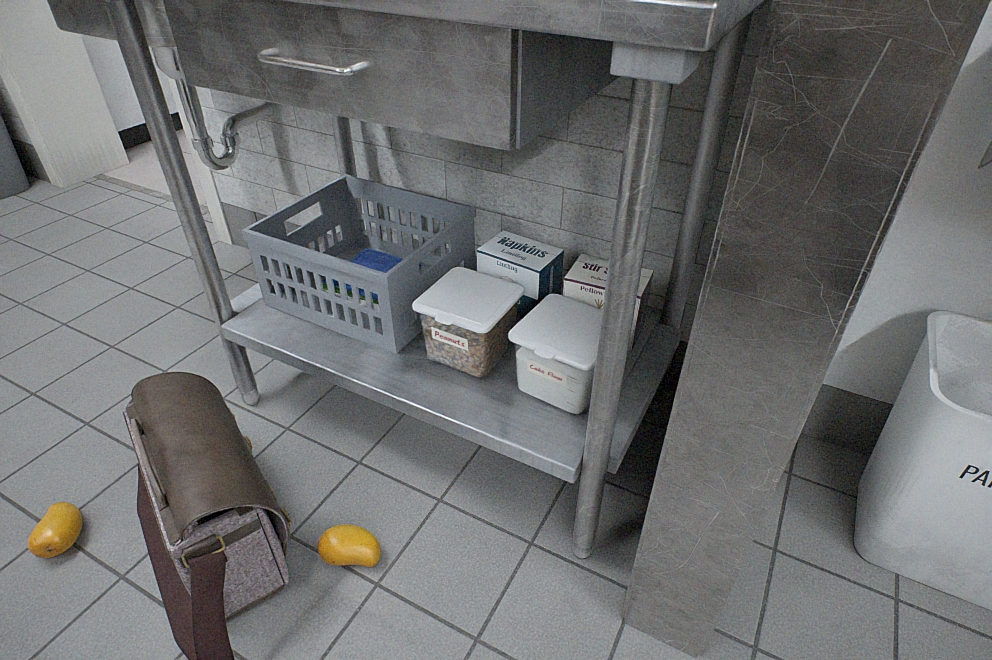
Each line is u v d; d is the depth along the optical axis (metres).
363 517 1.165
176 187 1.067
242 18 0.772
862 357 1.187
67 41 2.186
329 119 1.508
